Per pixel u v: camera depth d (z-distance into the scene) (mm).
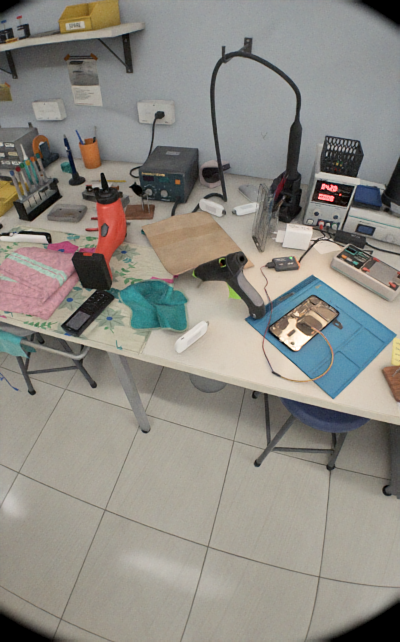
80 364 1318
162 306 689
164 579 958
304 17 705
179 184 931
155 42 858
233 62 848
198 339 651
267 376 593
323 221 874
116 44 887
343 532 1029
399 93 768
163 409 1358
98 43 896
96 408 1366
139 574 968
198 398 1388
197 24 793
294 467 1190
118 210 761
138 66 926
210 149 1078
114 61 930
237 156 1069
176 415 1340
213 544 1027
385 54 706
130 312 701
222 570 973
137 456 1232
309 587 924
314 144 960
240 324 674
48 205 1001
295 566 970
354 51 730
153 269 792
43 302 699
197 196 1019
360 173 980
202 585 945
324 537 1025
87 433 1294
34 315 692
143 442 1268
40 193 1066
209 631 850
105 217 755
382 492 1107
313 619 852
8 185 1060
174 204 949
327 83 816
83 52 928
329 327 662
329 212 848
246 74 864
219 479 1171
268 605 896
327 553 989
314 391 570
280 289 740
